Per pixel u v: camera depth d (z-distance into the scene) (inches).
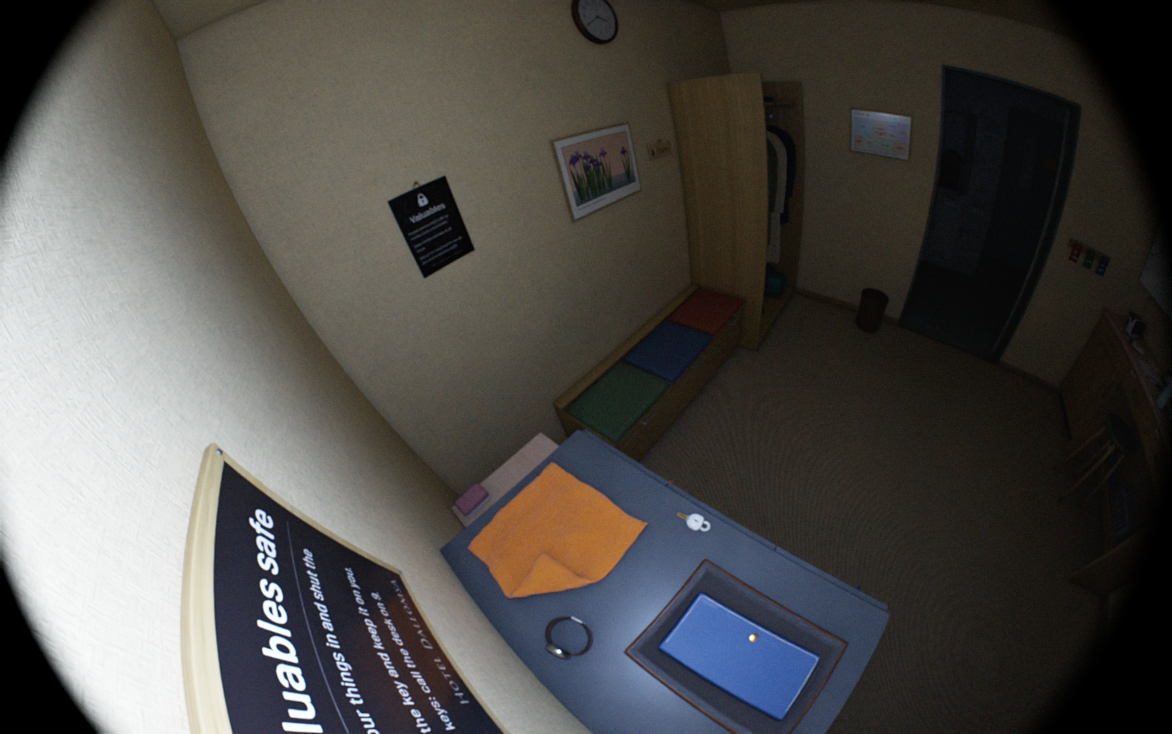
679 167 71.45
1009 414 43.54
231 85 16.38
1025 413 40.63
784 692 8.70
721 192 68.13
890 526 43.42
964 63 24.83
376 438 29.93
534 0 33.53
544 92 42.67
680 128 64.14
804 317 94.83
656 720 10.00
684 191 75.07
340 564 7.58
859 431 60.99
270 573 4.56
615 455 23.21
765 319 95.36
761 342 91.32
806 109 65.12
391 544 13.80
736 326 84.96
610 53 46.52
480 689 8.32
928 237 92.80
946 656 20.68
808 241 90.92
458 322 48.81
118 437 2.62
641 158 62.04
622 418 61.89
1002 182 56.39
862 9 34.54
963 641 20.51
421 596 11.80
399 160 34.10
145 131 5.48
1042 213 45.32
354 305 37.17
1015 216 57.69
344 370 38.78
